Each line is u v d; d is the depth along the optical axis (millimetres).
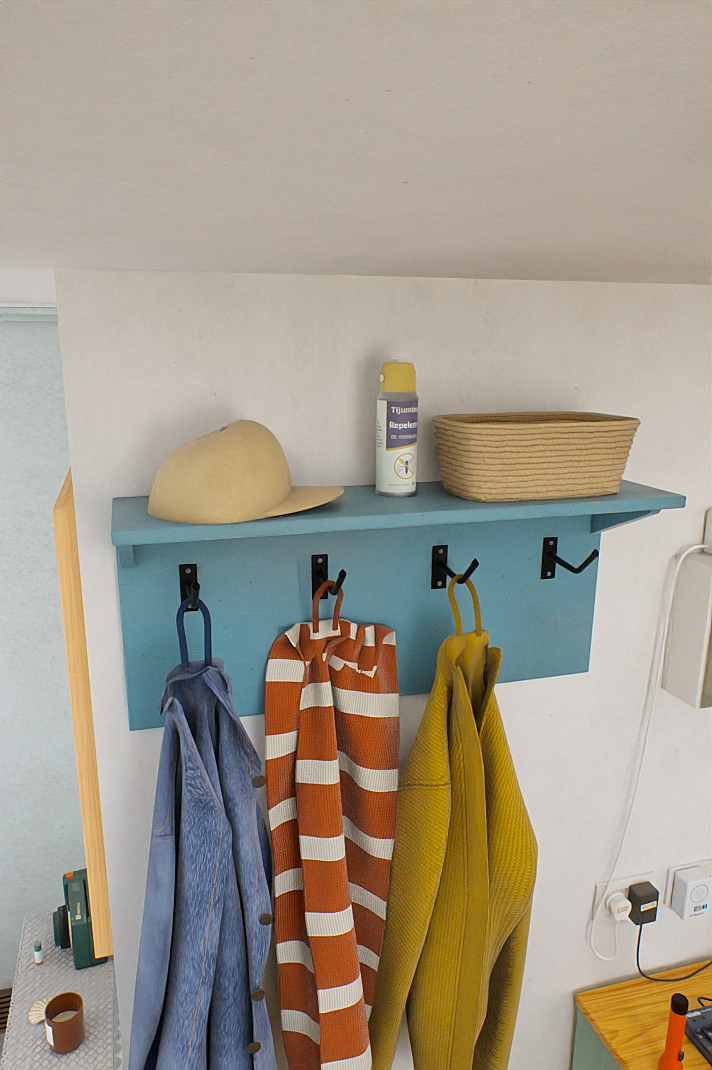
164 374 895
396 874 1038
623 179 392
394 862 1041
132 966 1077
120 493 914
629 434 902
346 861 1075
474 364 997
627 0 189
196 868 882
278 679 988
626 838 1277
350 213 492
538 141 319
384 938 1074
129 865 1037
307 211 485
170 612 948
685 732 1255
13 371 1627
